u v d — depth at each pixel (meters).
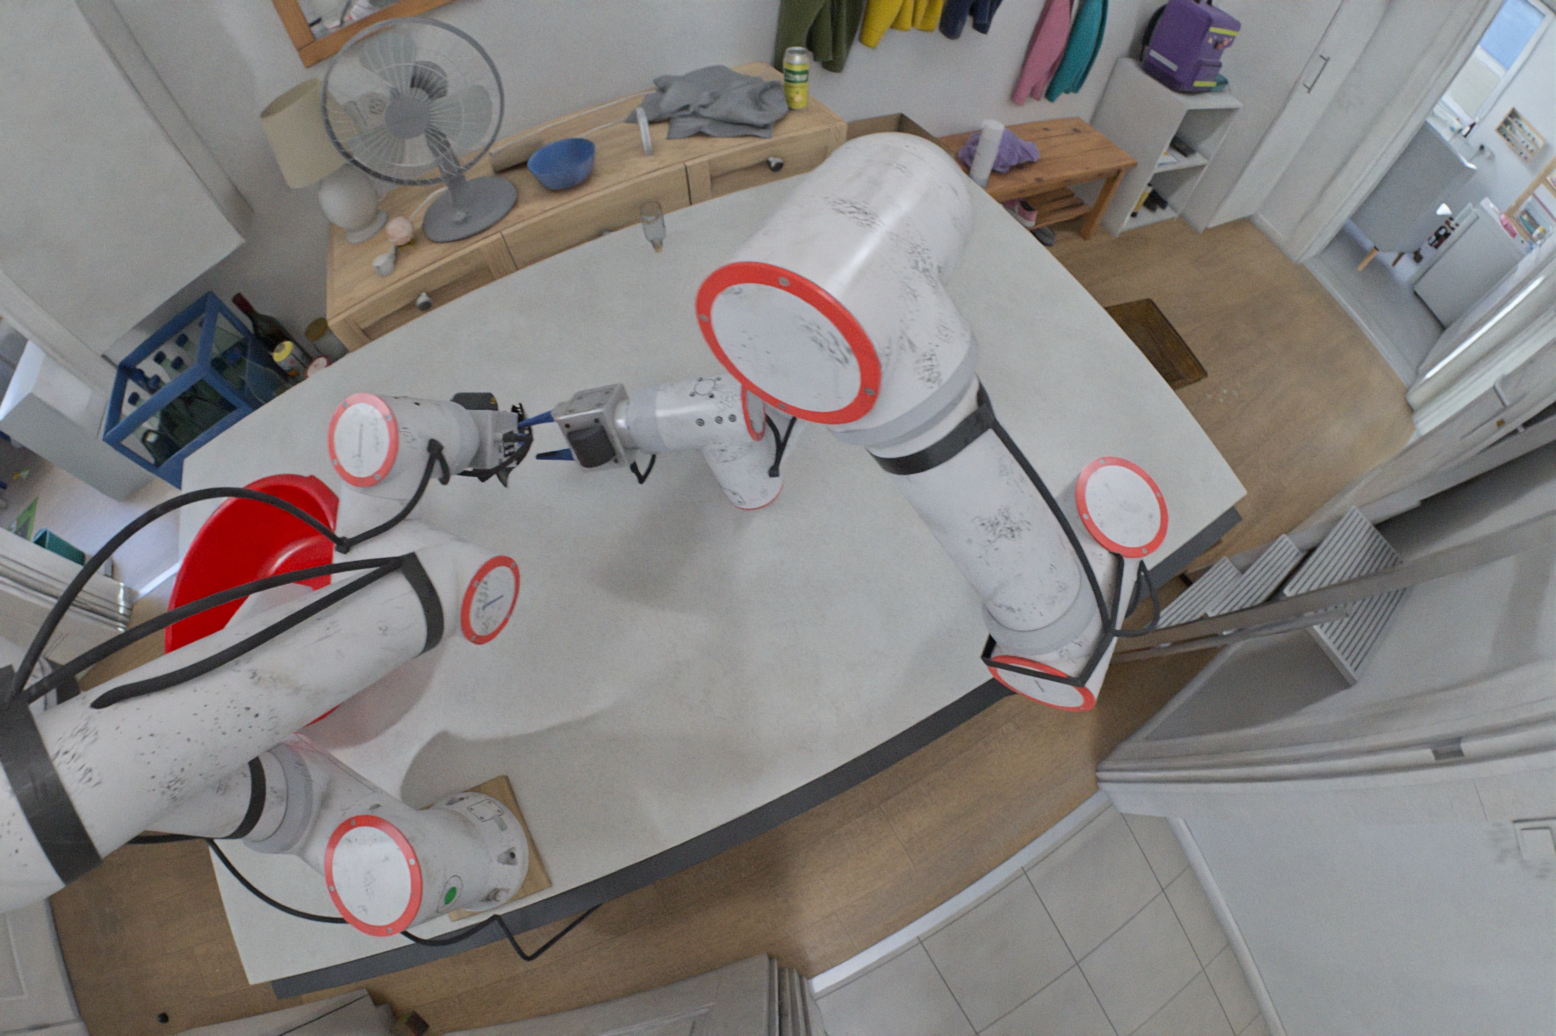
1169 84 1.562
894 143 0.301
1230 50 1.576
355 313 0.909
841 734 0.666
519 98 1.062
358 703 0.664
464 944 0.551
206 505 0.783
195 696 0.196
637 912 1.239
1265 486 1.719
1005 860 1.285
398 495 0.432
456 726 0.659
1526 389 0.627
